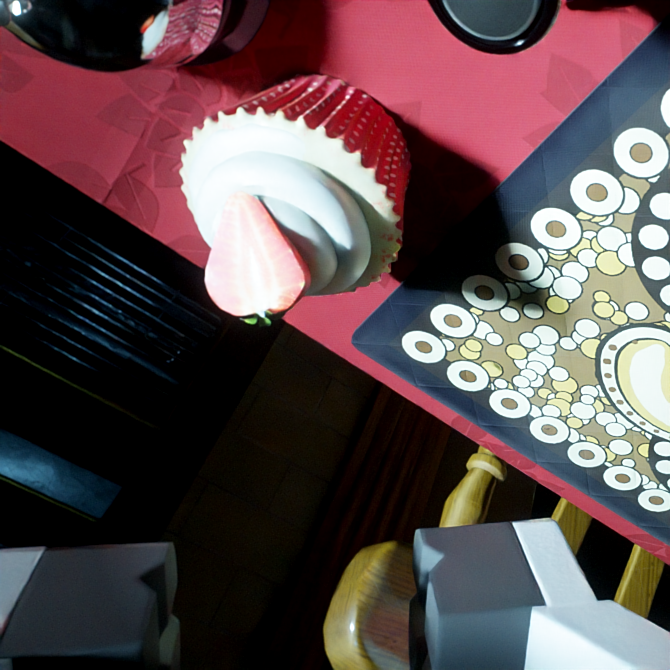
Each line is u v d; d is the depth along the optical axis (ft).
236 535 3.208
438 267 1.031
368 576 1.405
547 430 1.240
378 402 3.851
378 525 3.547
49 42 0.726
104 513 2.804
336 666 1.385
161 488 2.996
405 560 1.467
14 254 3.291
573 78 0.848
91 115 0.944
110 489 2.809
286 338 3.769
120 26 0.712
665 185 0.913
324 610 3.213
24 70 0.911
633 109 0.852
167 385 3.513
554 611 0.240
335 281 0.857
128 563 0.233
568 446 1.261
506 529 0.279
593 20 0.803
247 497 3.307
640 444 1.242
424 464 3.857
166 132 0.949
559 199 0.940
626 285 1.022
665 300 1.033
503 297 1.058
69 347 3.249
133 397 3.376
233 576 3.131
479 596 0.242
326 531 3.375
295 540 3.369
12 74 0.917
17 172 3.273
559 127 0.875
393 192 0.844
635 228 0.959
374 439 3.733
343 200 0.800
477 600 0.240
